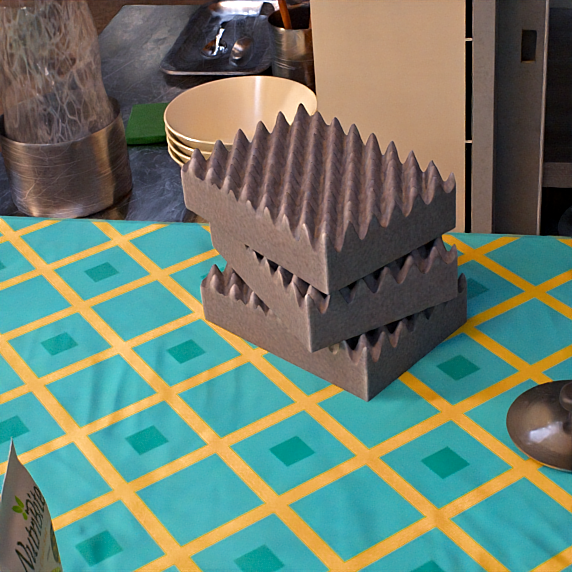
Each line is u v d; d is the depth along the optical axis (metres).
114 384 0.976
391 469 0.867
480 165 1.185
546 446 0.863
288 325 0.930
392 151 0.947
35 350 1.024
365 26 1.131
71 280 1.111
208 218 0.972
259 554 0.808
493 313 1.016
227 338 1.016
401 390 0.941
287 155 0.986
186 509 0.850
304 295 0.909
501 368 0.954
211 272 1.021
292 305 0.908
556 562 0.782
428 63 1.138
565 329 0.989
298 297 0.896
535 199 1.256
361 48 1.143
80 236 1.177
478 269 1.073
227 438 0.910
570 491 0.834
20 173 1.350
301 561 0.800
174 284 1.092
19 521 0.605
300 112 1.020
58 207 1.358
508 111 1.209
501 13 1.156
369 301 0.907
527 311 1.015
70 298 1.086
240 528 0.830
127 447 0.910
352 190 0.897
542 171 1.191
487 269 1.072
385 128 1.184
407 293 0.922
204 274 1.102
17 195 1.378
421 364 0.966
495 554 0.792
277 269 0.927
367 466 0.872
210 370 0.981
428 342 0.972
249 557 0.807
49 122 1.448
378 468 0.869
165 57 1.701
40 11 4.272
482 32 1.111
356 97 1.172
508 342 0.981
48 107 1.439
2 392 0.979
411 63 1.142
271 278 0.932
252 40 1.660
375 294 0.907
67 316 1.063
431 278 0.927
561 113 1.381
